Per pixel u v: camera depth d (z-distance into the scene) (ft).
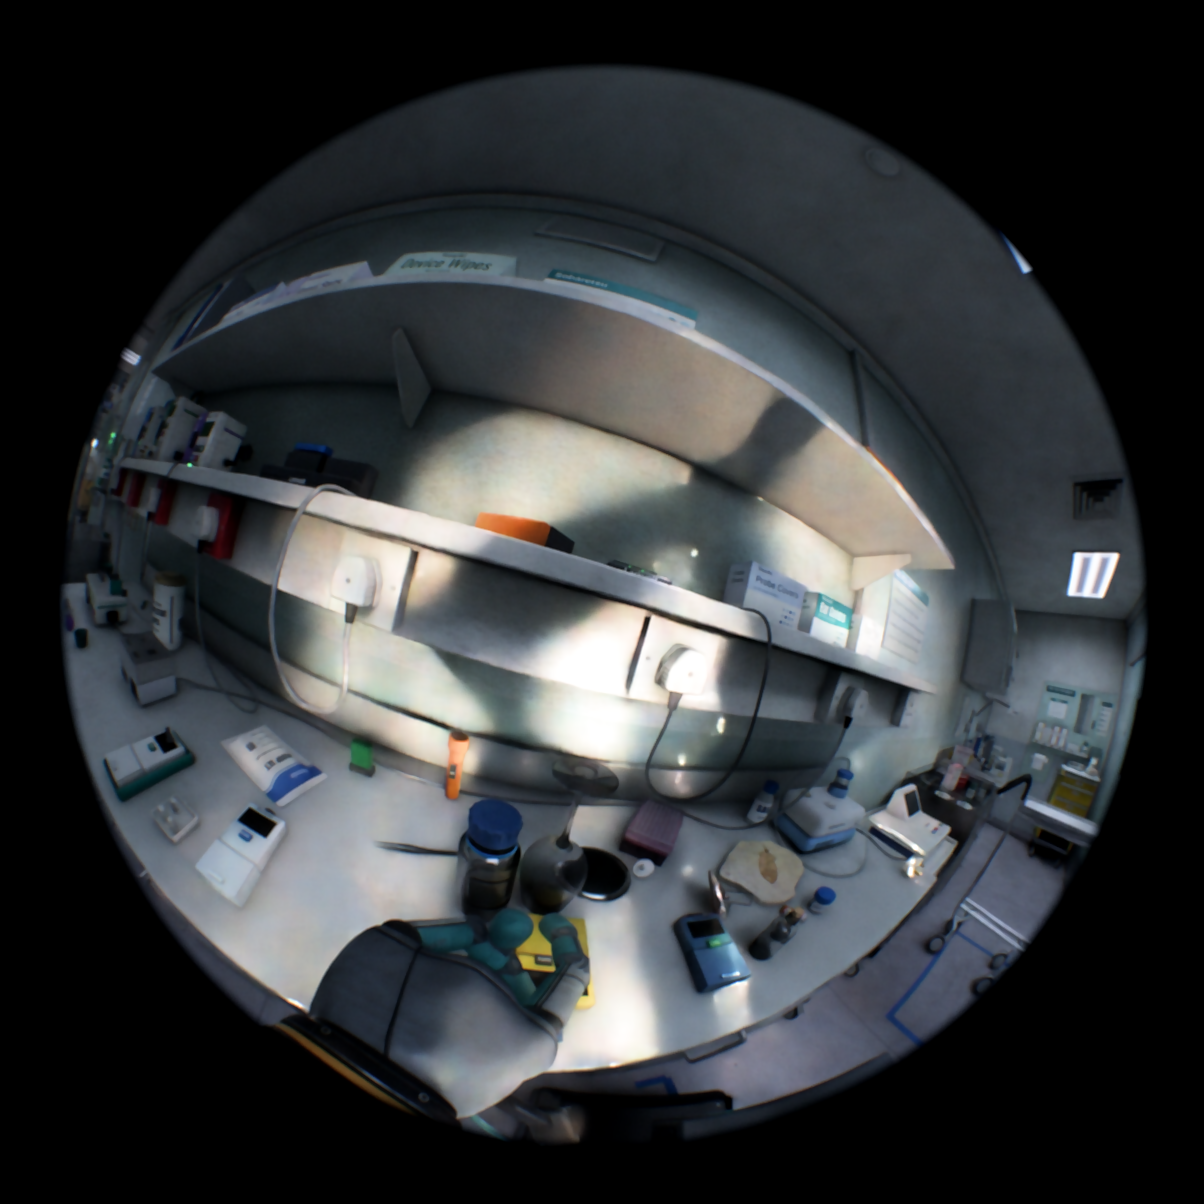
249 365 0.788
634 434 1.788
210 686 0.867
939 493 2.952
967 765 3.079
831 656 1.098
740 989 0.464
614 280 1.757
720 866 1.317
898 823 1.768
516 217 1.461
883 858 1.164
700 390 1.200
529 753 1.781
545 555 0.848
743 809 2.018
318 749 1.196
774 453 1.473
